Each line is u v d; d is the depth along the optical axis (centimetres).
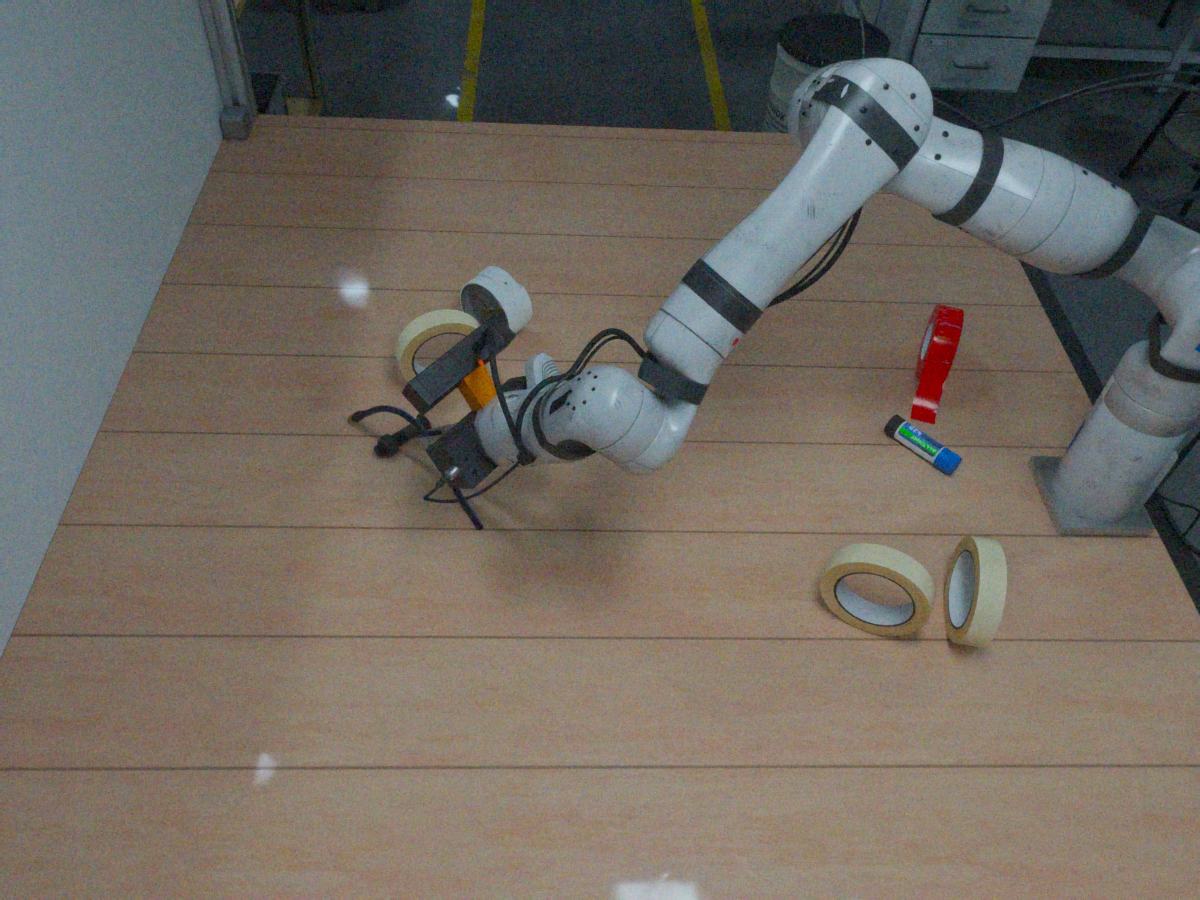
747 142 166.9
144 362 123.7
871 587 106.8
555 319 133.6
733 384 126.9
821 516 113.0
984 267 146.9
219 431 116.6
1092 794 92.3
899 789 91.6
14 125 96.3
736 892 84.6
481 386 96.1
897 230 152.0
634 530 110.2
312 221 145.3
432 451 96.8
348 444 116.4
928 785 92.0
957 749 94.6
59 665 95.3
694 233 148.6
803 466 118.1
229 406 119.4
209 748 90.6
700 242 147.1
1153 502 117.7
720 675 98.6
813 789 91.2
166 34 134.3
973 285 143.8
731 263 79.5
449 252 142.1
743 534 110.7
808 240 79.2
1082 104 360.8
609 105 341.5
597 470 115.8
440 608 102.0
